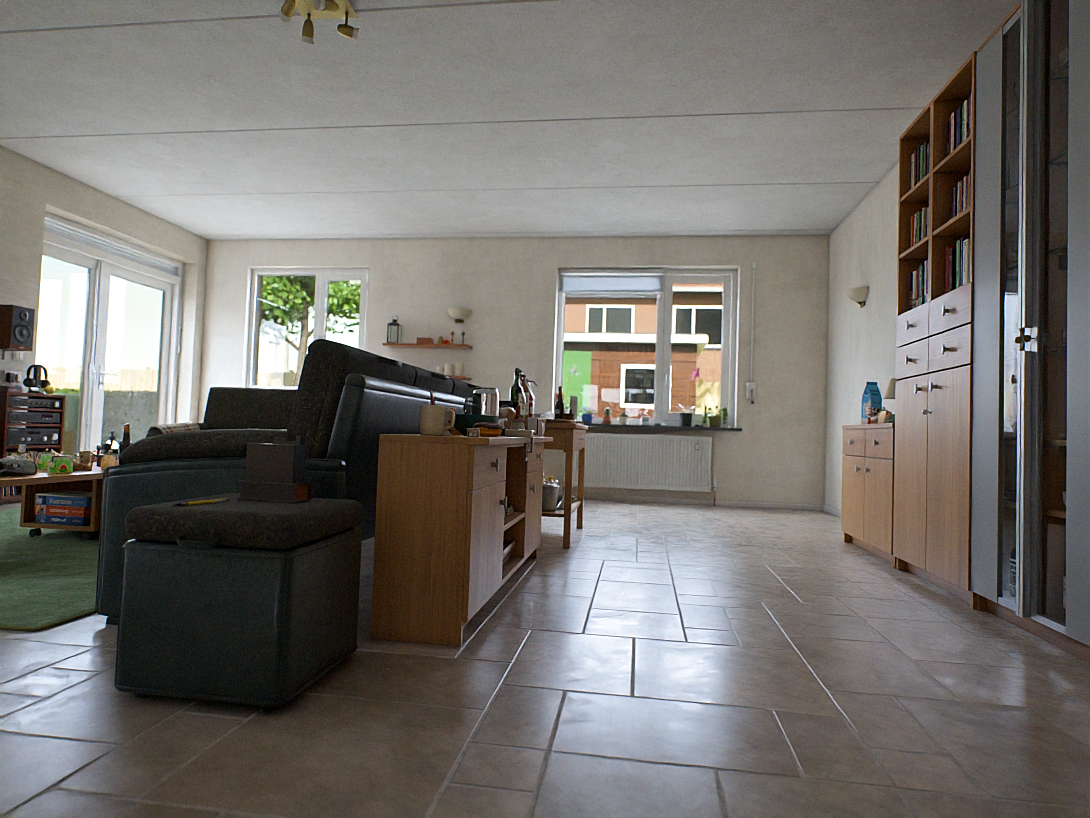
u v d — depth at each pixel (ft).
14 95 13.985
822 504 21.087
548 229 21.897
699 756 4.512
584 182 17.693
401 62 12.192
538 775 4.188
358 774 4.122
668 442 21.505
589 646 6.767
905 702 5.587
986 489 8.562
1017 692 5.912
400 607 6.716
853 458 13.838
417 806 3.796
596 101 13.366
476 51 11.752
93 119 14.982
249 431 6.891
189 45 11.884
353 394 6.785
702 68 12.036
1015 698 5.768
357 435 6.900
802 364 21.357
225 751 4.351
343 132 15.192
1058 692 5.948
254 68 12.579
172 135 15.678
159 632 5.019
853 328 18.703
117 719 4.755
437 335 23.160
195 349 24.075
